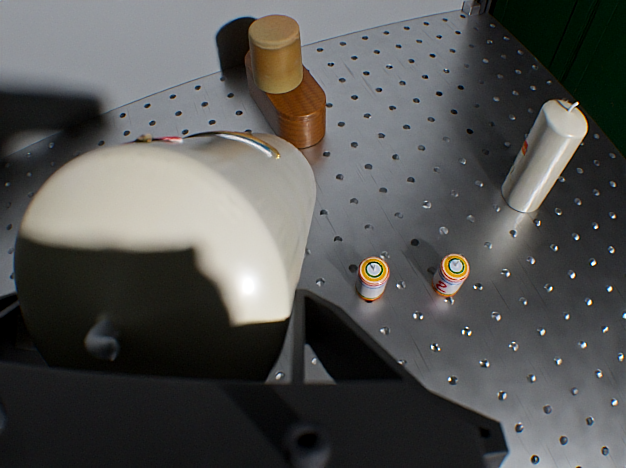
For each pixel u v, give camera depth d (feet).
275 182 0.450
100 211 0.293
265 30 2.155
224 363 0.314
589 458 1.692
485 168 2.448
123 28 2.298
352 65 2.855
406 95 2.719
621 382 1.847
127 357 0.299
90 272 0.290
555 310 2.043
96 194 0.295
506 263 2.171
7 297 0.357
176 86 2.807
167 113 2.693
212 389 0.168
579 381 1.869
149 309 0.291
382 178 2.423
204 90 2.777
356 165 2.467
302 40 2.915
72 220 0.295
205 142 0.419
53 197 0.303
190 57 2.671
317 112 2.333
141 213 0.292
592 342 1.954
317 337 0.391
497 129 2.586
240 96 2.739
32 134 2.570
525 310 2.051
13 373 0.167
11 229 2.329
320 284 2.188
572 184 2.393
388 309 2.078
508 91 2.745
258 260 0.309
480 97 2.714
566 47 5.118
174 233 0.294
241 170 0.373
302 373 0.263
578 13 4.661
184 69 2.727
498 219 2.291
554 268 2.149
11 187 2.474
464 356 1.960
